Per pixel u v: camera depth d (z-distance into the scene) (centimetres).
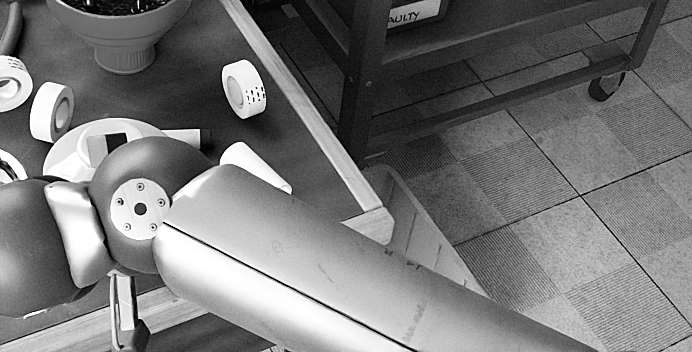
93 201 50.8
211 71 102.0
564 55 191.5
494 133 174.8
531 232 160.5
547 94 165.1
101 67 100.4
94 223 50.2
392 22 140.5
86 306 81.5
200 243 49.1
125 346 64.2
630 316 151.5
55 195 51.1
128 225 49.7
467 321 48.3
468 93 181.0
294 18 189.5
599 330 149.1
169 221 49.2
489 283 152.6
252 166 89.7
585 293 153.5
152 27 91.7
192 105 98.4
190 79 100.9
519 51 190.7
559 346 48.7
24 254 49.9
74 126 94.7
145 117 96.6
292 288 48.6
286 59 181.4
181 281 50.1
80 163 81.5
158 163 50.3
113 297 63.3
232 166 52.1
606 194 168.1
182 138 93.0
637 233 163.0
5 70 91.4
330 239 49.8
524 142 174.2
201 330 90.7
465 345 47.7
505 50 190.4
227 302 49.8
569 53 192.1
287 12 187.7
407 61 138.9
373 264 49.4
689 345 149.0
